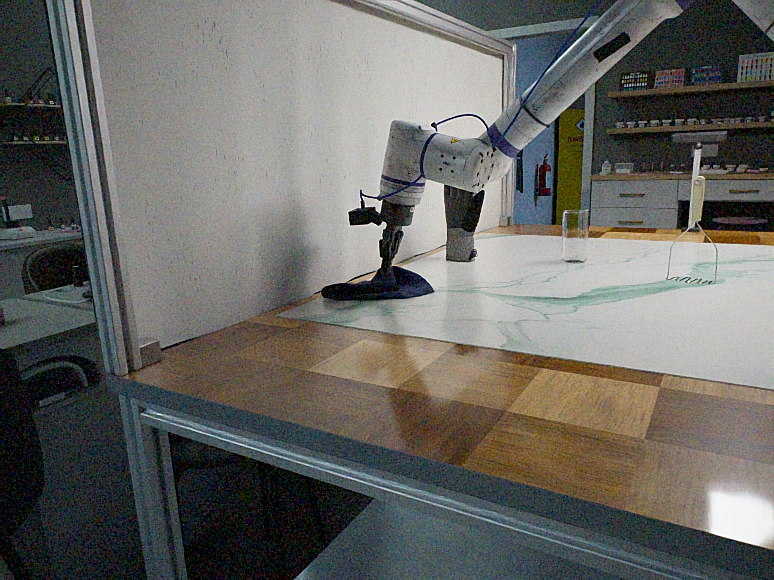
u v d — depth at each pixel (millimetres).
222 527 1855
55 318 1437
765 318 1052
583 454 619
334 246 1426
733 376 801
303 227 1309
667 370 831
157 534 953
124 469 1517
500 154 1245
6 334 1317
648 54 4191
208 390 824
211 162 1064
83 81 797
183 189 1017
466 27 1880
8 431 1041
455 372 857
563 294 1271
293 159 1262
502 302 1224
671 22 4078
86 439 1414
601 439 649
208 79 1043
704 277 1380
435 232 1913
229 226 1113
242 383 845
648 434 656
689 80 4101
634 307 1152
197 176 1039
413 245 1804
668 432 659
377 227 1589
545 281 1398
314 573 1308
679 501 532
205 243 1067
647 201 3861
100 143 828
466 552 1358
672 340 954
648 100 4255
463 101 2026
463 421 703
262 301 1218
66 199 3796
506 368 866
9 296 3112
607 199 3982
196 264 1055
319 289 1393
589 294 1263
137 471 943
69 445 1377
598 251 1759
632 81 4255
